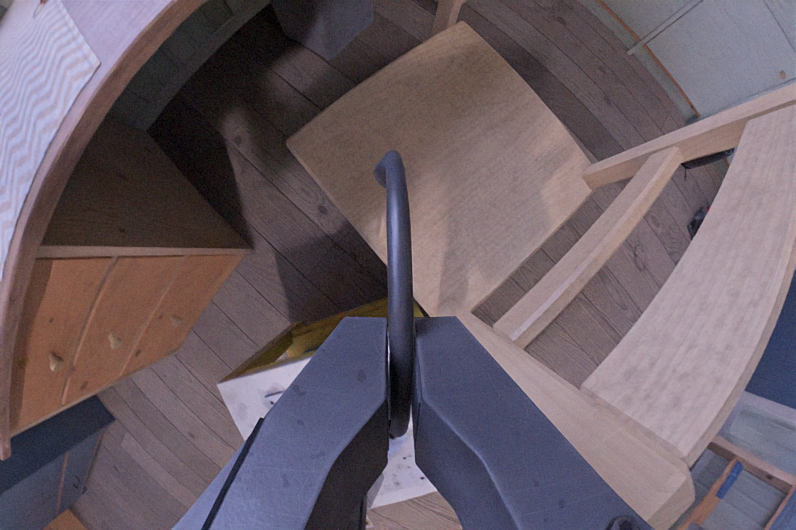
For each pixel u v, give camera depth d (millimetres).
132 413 848
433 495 919
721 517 620
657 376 105
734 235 115
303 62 893
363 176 453
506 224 466
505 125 466
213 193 877
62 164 165
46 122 149
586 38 957
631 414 101
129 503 831
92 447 714
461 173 462
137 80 674
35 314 220
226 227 838
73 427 619
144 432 851
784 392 725
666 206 975
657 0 650
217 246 675
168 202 615
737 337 79
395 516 911
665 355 110
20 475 270
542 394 151
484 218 464
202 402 871
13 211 145
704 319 103
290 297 892
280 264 891
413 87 457
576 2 957
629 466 77
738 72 572
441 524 921
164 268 502
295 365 430
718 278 109
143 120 808
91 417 732
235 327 881
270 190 889
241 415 424
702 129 218
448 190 460
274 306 890
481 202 463
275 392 427
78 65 151
